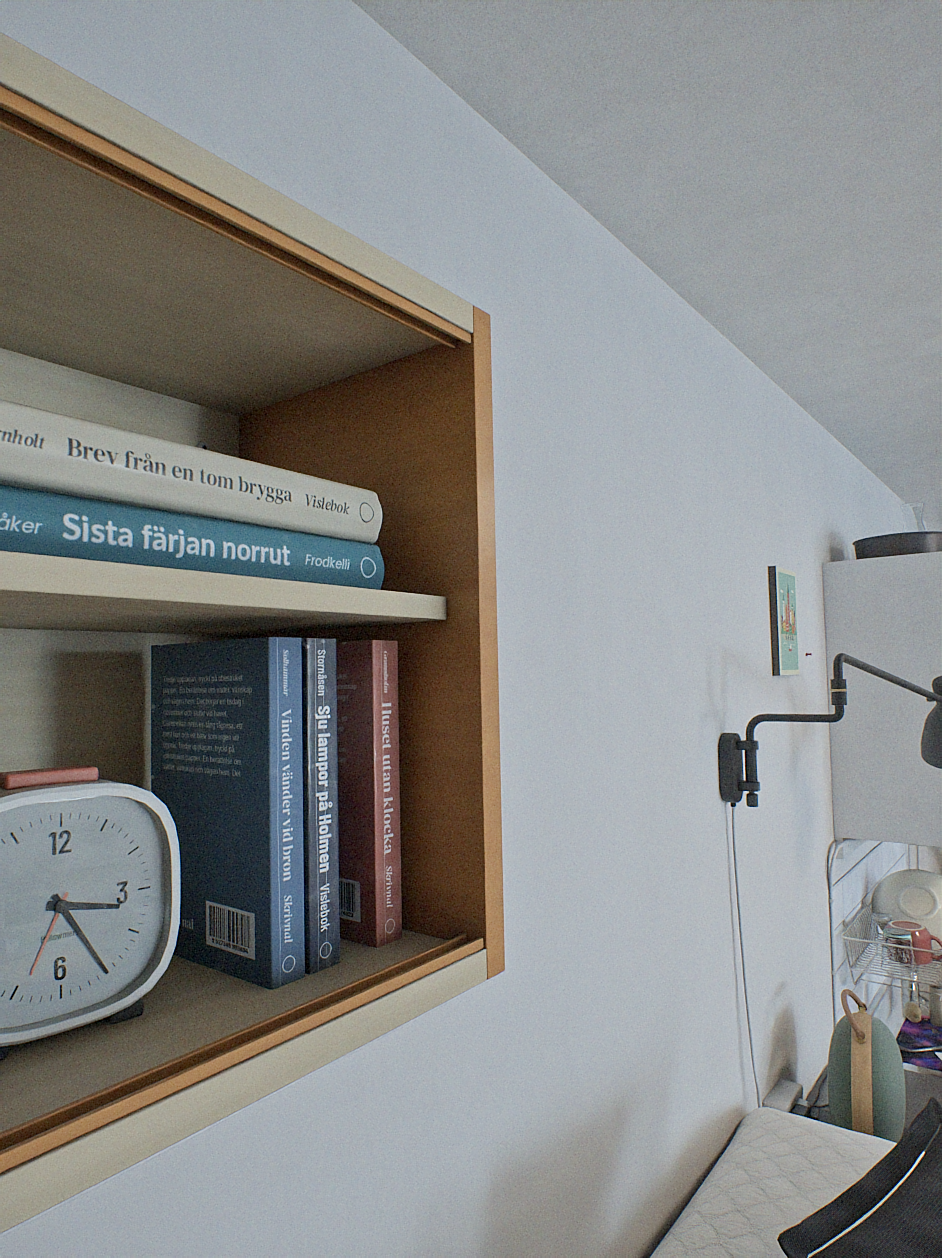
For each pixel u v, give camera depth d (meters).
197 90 0.607
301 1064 0.342
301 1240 0.630
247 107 0.645
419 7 0.760
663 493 1.265
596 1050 1.012
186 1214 0.552
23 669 0.476
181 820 0.448
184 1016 0.366
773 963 1.580
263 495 0.398
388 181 0.779
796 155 0.992
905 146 0.976
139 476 0.345
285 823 0.408
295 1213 0.626
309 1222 0.637
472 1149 0.805
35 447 0.309
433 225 0.832
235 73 0.637
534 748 0.933
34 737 0.479
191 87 0.603
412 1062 0.742
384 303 0.429
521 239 0.968
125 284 0.403
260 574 0.402
